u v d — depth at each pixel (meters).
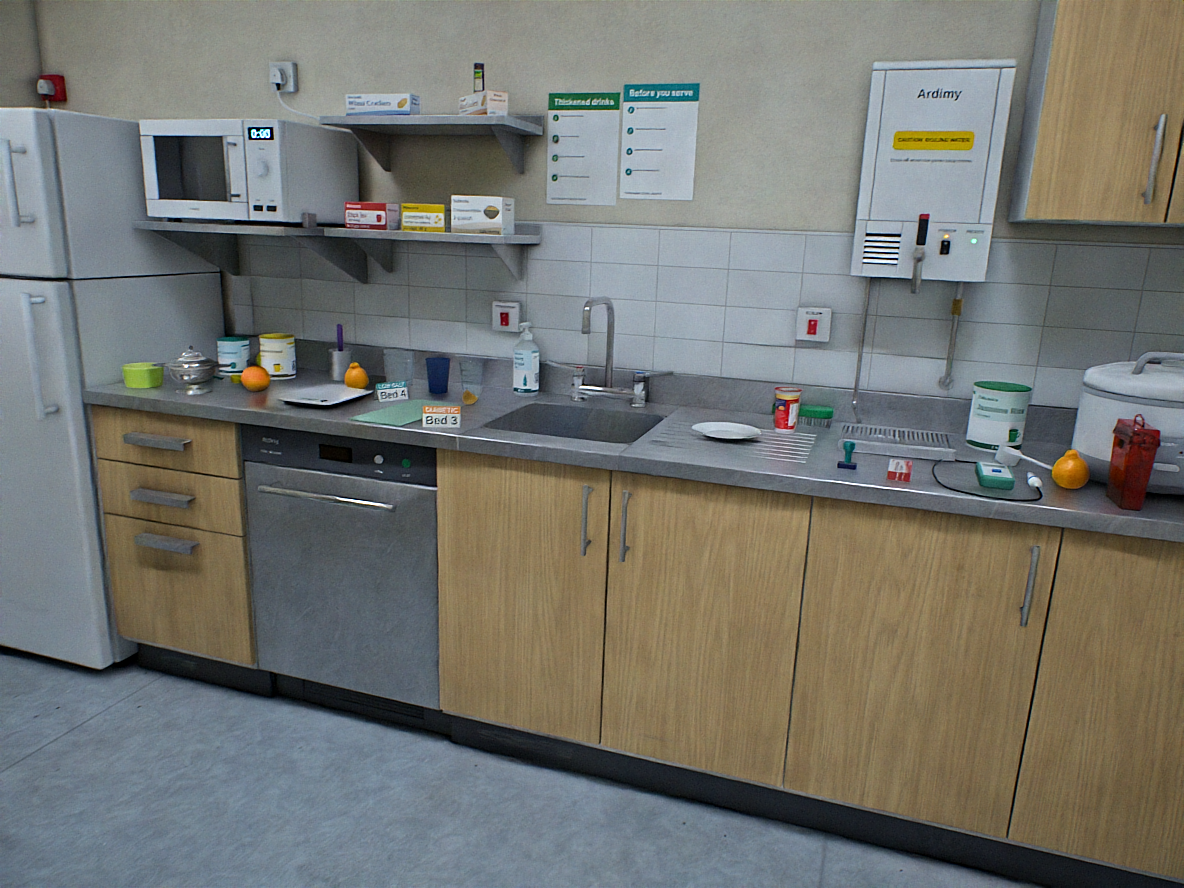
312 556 2.318
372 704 2.468
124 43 2.823
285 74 2.625
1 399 2.466
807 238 2.276
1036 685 1.766
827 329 2.288
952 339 2.179
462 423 2.168
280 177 2.319
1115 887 1.878
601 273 2.478
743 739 2.009
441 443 2.065
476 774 2.241
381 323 2.749
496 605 2.144
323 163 2.480
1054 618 1.725
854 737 1.920
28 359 2.316
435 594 2.217
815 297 2.303
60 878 1.843
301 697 2.546
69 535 2.504
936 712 1.846
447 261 2.625
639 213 2.408
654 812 2.121
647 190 2.385
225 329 2.956
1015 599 1.740
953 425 2.254
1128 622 1.682
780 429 2.184
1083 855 1.815
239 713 2.474
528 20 2.384
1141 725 1.718
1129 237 2.046
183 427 2.338
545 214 2.496
